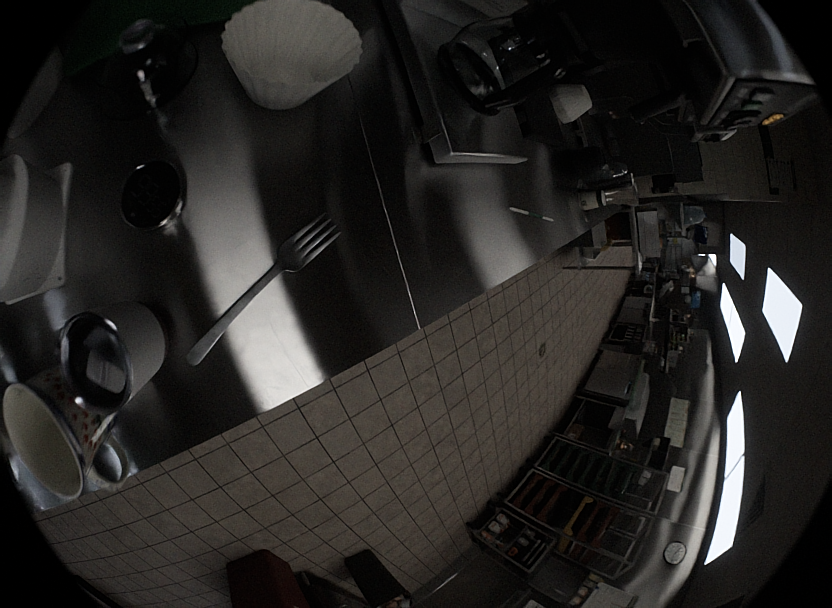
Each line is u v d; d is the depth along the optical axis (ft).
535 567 4.396
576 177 2.340
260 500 3.021
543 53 0.684
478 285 1.369
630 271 21.194
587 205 2.419
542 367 8.361
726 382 7.355
